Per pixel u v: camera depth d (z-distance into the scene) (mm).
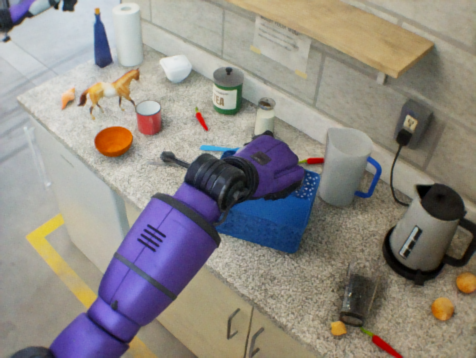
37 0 1361
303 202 1277
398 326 1030
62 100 1527
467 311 1059
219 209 780
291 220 1230
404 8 1026
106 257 1843
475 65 976
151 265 692
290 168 957
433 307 1045
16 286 2023
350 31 1010
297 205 1268
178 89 1622
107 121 1483
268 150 958
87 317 691
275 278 1111
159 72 1693
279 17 1039
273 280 1107
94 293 2038
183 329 1676
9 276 2056
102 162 1351
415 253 1073
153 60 1751
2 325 1876
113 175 1317
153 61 1746
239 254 1155
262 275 1116
